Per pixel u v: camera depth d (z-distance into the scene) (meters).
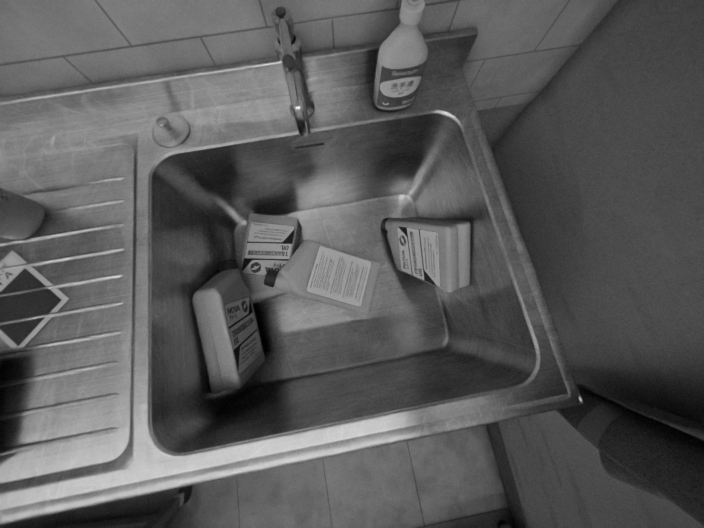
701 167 0.353
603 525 0.616
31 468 0.325
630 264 0.460
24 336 0.361
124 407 0.341
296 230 0.634
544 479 0.803
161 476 0.317
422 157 0.558
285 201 0.644
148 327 0.360
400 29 0.334
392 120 0.446
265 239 0.624
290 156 0.488
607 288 0.507
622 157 0.443
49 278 0.383
